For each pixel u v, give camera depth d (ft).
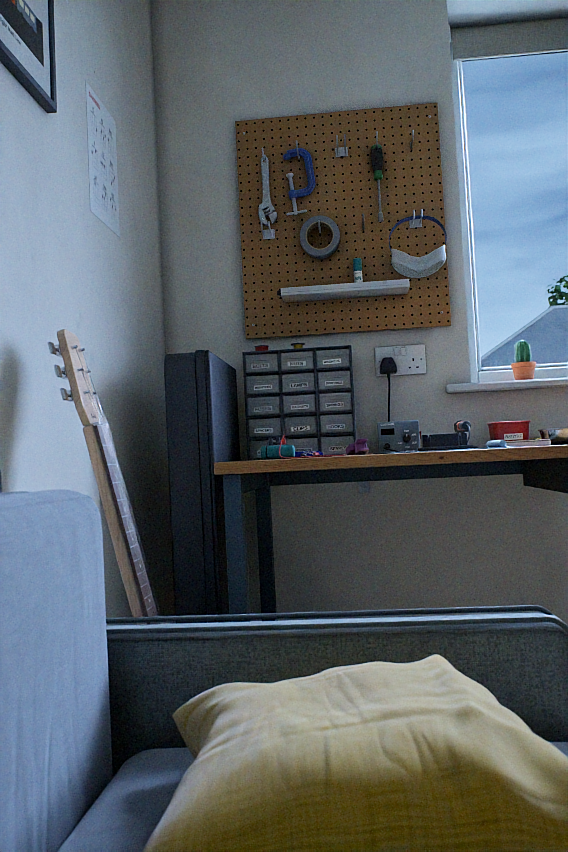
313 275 7.297
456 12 7.584
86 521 2.930
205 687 3.211
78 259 5.197
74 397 4.145
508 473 6.865
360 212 7.272
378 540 7.229
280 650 3.193
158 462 7.015
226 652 3.217
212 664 3.218
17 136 4.308
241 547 5.379
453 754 1.883
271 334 7.319
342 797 1.801
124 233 6.318
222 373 6.217
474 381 7.845
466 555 7.141
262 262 7.352
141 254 6.811
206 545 5.654
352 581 7.240
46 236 4.658
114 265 6.000
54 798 2.471
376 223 7.252
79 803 2.677
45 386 4.525
